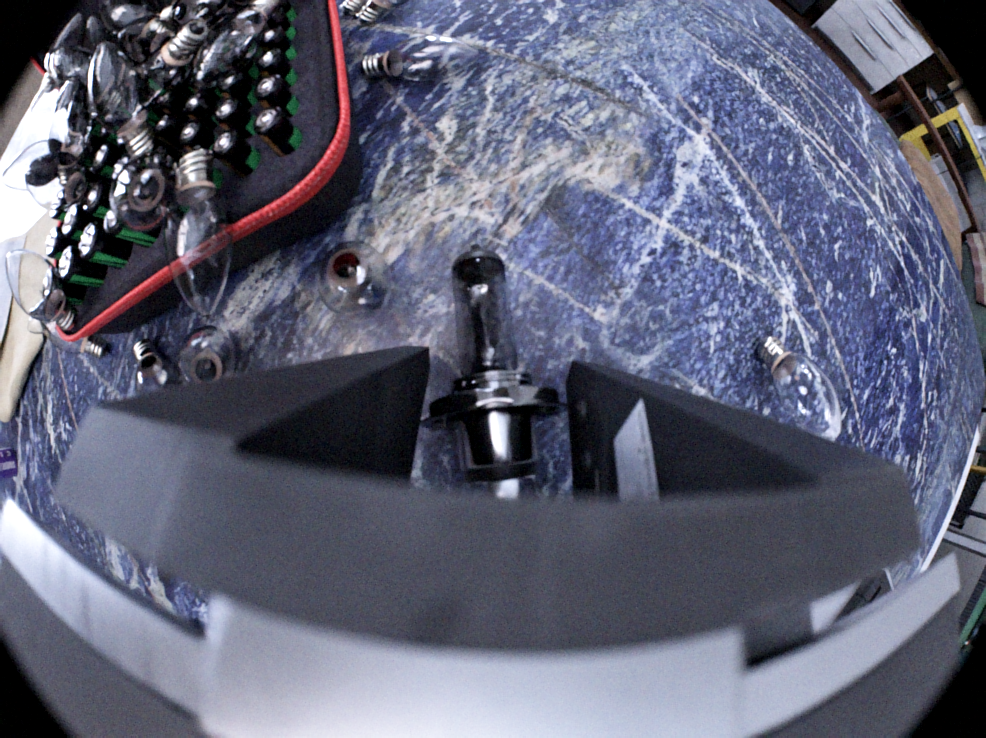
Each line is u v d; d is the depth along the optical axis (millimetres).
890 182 136
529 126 134
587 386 97
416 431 104
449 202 134
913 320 138
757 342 136
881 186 136
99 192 78
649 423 59
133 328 133
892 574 141
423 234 134
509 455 101
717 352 136
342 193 119
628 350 136
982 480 621
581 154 134
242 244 109
